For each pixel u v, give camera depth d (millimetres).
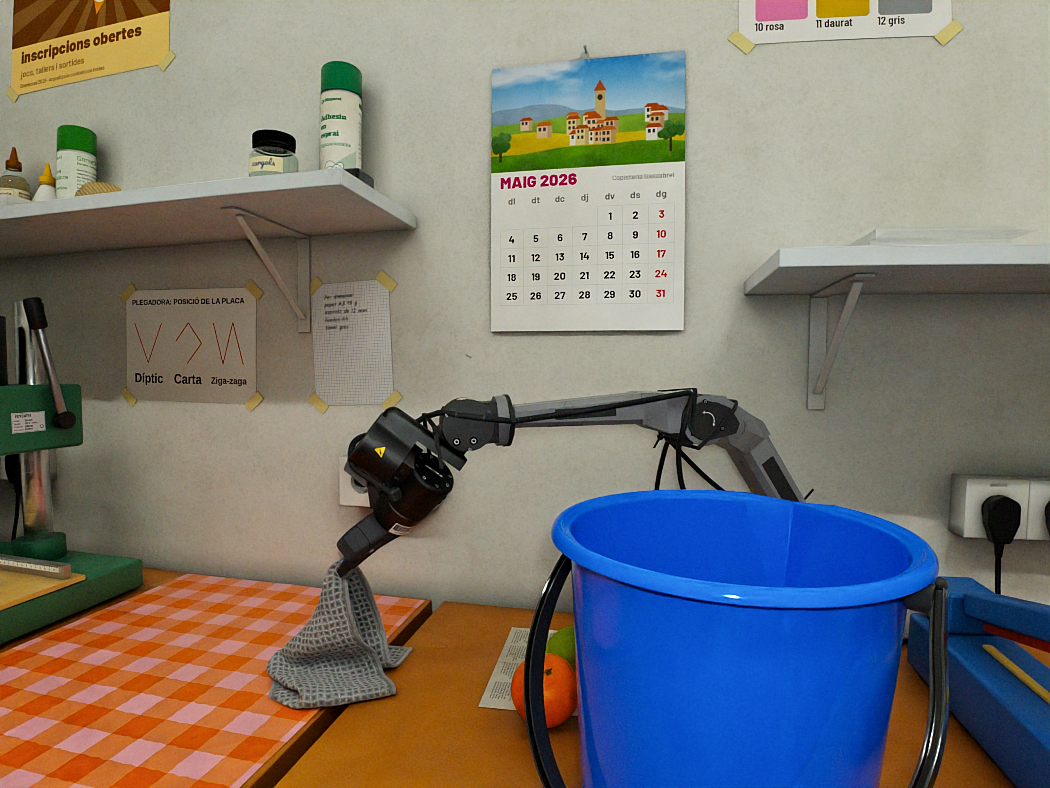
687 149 852
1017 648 611
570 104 877
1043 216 756
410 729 603
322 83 893
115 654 739
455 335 942
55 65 1090
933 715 304
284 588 991
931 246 579
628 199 867
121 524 1108
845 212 811
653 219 861
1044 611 502
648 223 863
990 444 786
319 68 969
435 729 604
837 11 796
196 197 759
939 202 784
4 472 1113
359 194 758
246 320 1022
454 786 517
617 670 370
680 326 861
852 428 824
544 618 517
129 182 1063
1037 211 757
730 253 847
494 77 900
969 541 798
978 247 569
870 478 822
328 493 1006
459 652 776
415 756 559
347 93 889
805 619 316
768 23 817
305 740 596
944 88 773
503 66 903
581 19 873
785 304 835
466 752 566
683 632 335
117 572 921
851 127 803
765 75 823
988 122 764
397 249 956
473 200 924
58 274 1111
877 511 823
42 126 1104
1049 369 765
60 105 1092
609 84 863
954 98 771
